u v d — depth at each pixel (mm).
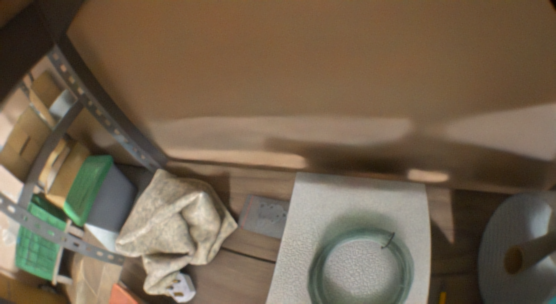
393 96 188
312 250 206
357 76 183
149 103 303
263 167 421
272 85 227
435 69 133
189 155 459
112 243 450
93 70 226
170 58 207
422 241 174
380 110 213
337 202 232
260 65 203
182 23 158
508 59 57
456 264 188
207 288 270
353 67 175
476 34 70
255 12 143
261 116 283
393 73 163
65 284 479
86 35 147
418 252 168
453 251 203
